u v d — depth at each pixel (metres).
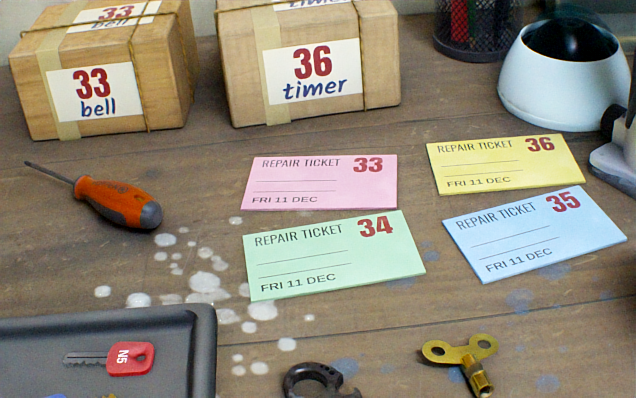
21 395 0.384
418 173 0.521
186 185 0.534
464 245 0.454
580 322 0.397
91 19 0.593
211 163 0.554
